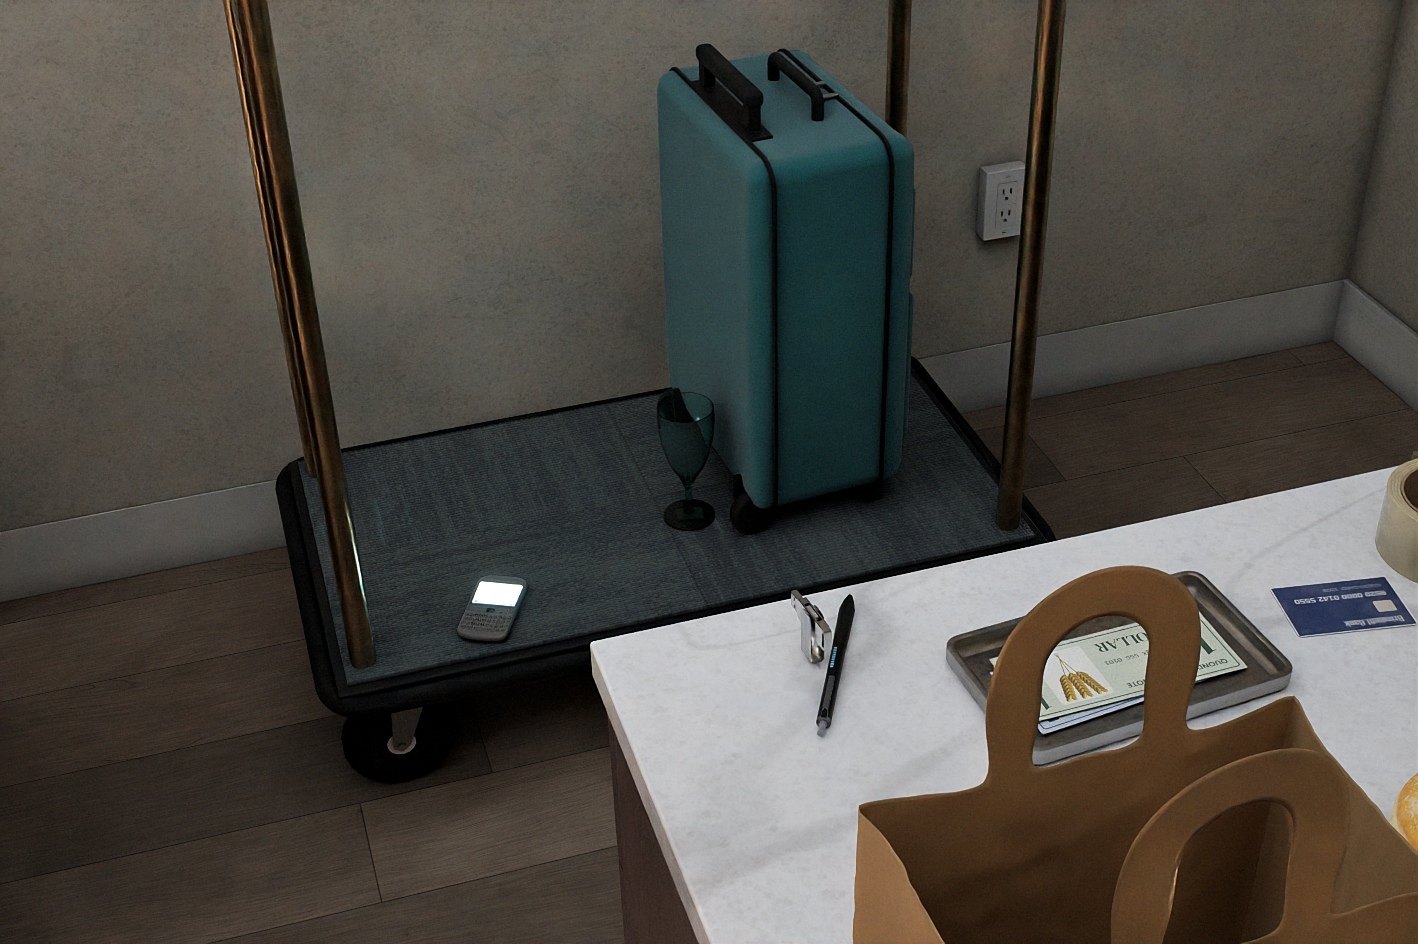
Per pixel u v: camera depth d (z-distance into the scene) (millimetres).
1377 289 3133
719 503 2536
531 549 2460
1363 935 737
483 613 2329
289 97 2455
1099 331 3098
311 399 2039
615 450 2651
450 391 2783
